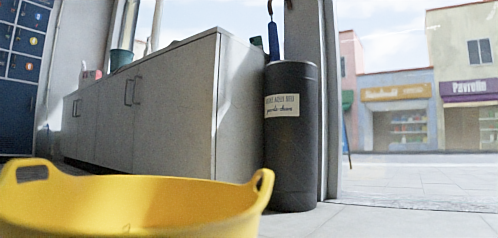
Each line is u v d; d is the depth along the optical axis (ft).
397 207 2.579
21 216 1.018
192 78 2.650
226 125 2.575
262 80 3.163
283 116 2.713
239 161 2.728
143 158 3.116
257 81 3.069
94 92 4.484
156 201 1.865
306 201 2.647
